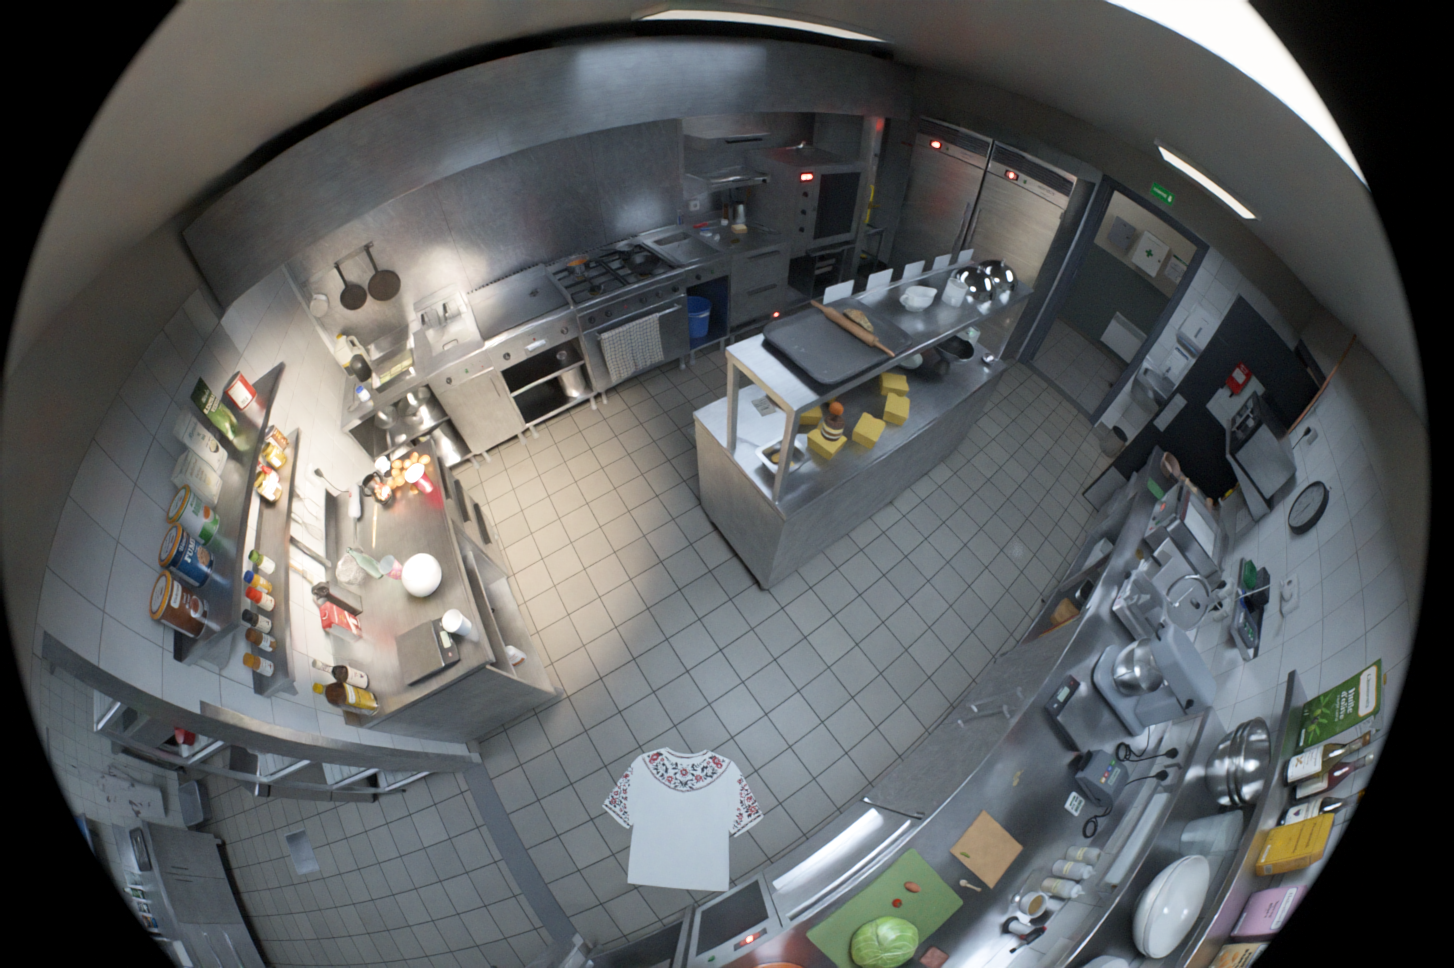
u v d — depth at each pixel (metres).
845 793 1.642
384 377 2.087
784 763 1.750
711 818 1.598
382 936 0.943
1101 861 0.600
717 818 1.597
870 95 1.902
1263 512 0.876
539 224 2.442
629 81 1.326
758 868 1.447
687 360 3.418
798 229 2.889
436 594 1.333
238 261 0.817
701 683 1.993
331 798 1.170
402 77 0.913
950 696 1.875
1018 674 1.406
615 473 2.757
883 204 3.918
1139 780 0.747
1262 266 0.904
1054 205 1.936
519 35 0.931
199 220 0.560
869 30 1.063
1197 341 1.692
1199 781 0.401
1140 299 2.981
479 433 2.592
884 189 3.782
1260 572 0.687
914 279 1.603
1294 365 0.683
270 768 0.760
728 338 3.590
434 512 1.539
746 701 1.936
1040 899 0.629
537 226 2.445
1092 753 0.890
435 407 2.459
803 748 1.788
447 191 1.899
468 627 1.248
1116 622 1.207
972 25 0.554
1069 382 3.377
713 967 0.677
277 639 0.748
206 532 0.574
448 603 1.315
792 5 0.815
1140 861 0.353
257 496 0.988
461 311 2.429
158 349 0.494
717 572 2.348
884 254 4.326
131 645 0.246
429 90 0.916
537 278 2.655
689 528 2.513
